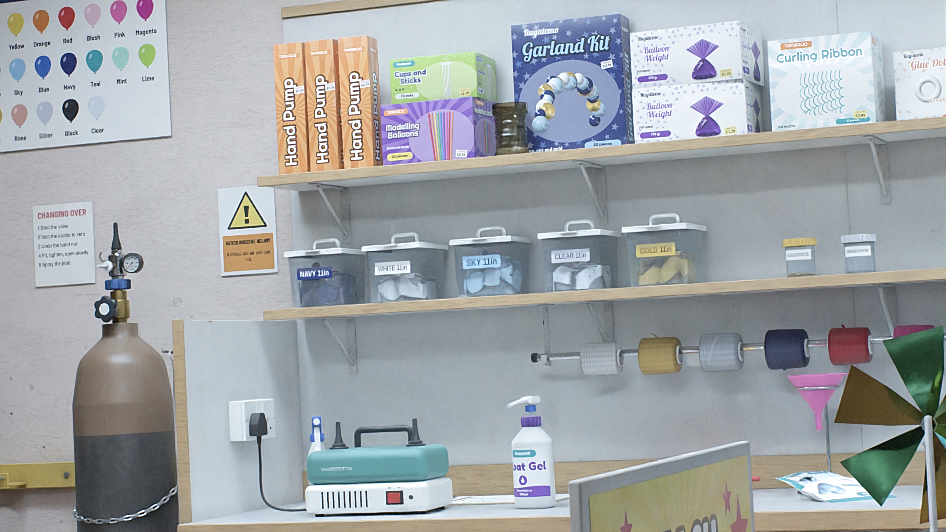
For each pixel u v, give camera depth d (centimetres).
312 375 480.8
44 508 506.4
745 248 445.7
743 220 446.0
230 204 490.4
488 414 465.3
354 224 478.1
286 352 476.7
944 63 419.2
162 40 497.8
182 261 494.9
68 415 504.8
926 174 432.7
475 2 469.1
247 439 446.9
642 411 452.8
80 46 505.7
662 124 434.4
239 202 489.6
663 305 451.8
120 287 475.6
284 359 475.4
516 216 464.3
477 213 467.6
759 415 443.7
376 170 453.3
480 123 454.1
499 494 463.0
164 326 496.2
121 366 467.3
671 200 451.8
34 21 510.4
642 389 452.9
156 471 468.1
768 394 443.1
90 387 467.7
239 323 455.4
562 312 459.8
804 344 429.5
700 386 448.4
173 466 474.0
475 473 465.2
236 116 490.9
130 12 501.0
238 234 489.4
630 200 455.0
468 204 468.4
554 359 449.9
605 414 455.7
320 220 481.2
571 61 451.9
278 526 415.3
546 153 439.6
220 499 441.8
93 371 468.1
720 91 430.5
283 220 485.9
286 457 473.1
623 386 454.4
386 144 457.9
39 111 509.2
